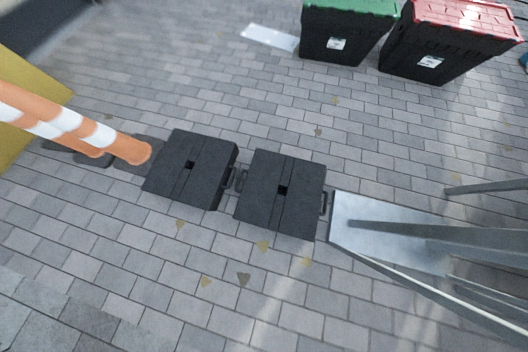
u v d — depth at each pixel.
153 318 0.536
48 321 0.531
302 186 0.603
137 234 0.635
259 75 0.951
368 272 0.584
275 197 0.592
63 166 0.744
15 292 0.561
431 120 0.832
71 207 0.674
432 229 0.303
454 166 0.736
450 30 0.664
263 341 0.514
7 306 0.545
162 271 0.588
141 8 1.238
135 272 0.587
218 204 0.666
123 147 0.616
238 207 0.576
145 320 0.534
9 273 0.583
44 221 0.652
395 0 0.734
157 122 0.832
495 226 0.638
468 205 0.670
